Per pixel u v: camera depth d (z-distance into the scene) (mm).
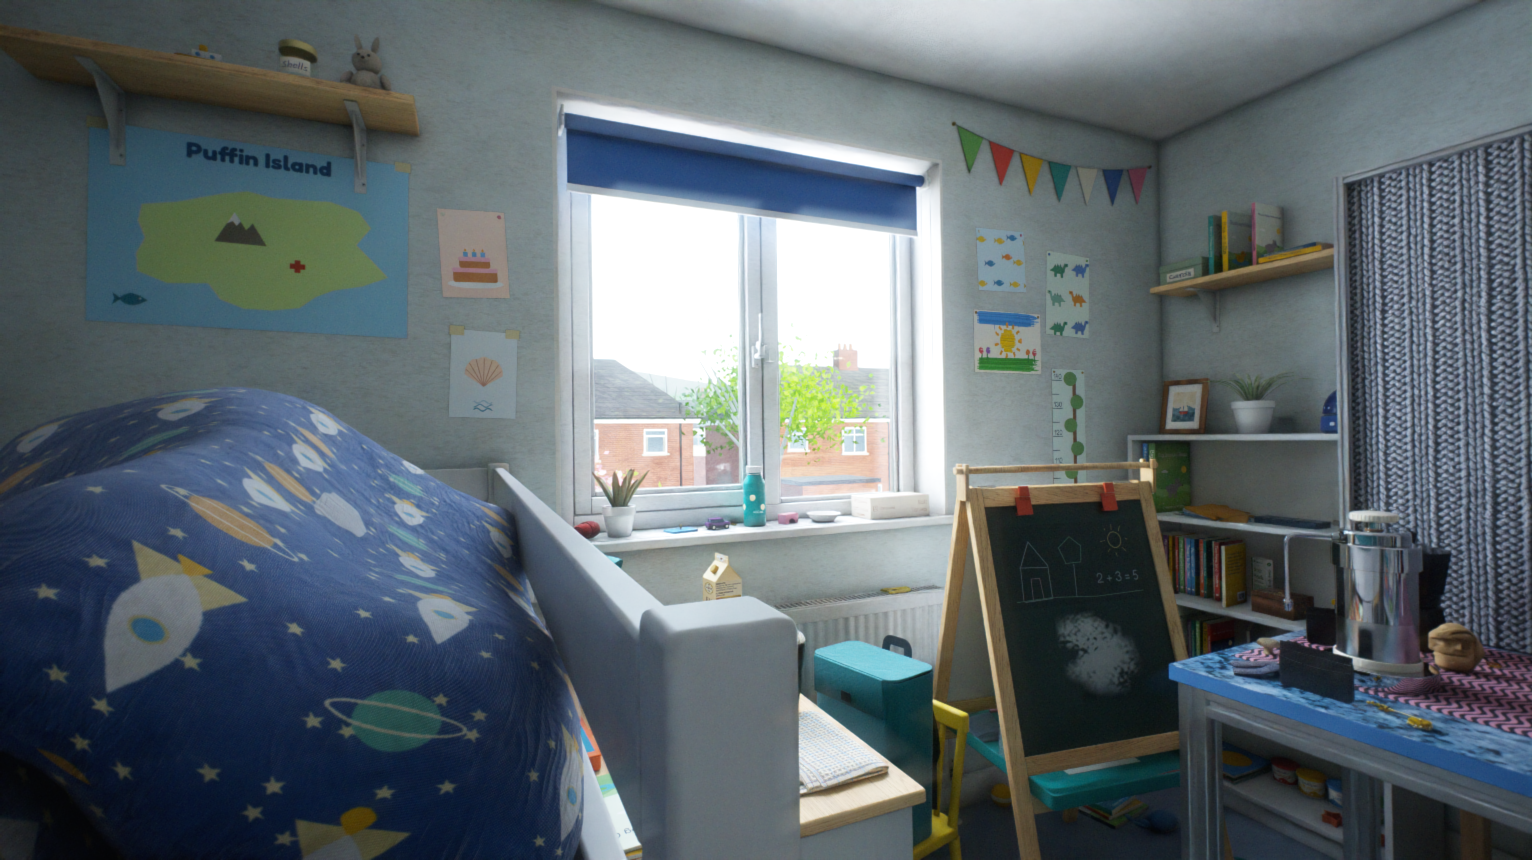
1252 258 2202
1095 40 1955
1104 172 2515
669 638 202
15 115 1297
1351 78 2070
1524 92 1732
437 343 1592
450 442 1600
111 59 1246
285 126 1475
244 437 486
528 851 312
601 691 298
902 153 2147
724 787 205
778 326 2162
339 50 1518
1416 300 1370
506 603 568
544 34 1701
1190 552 2355
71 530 266
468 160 1625
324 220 1501
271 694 277
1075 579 1685
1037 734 1551
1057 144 2425
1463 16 1837
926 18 1840
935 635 2052
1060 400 2411
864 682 1461
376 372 1539
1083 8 1806
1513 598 1250
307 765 270
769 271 2125
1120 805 2124
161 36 1389
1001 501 1681
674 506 1992
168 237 1388
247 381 1441
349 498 548
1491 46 1787
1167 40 1960
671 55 1837
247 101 1406
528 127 1682
